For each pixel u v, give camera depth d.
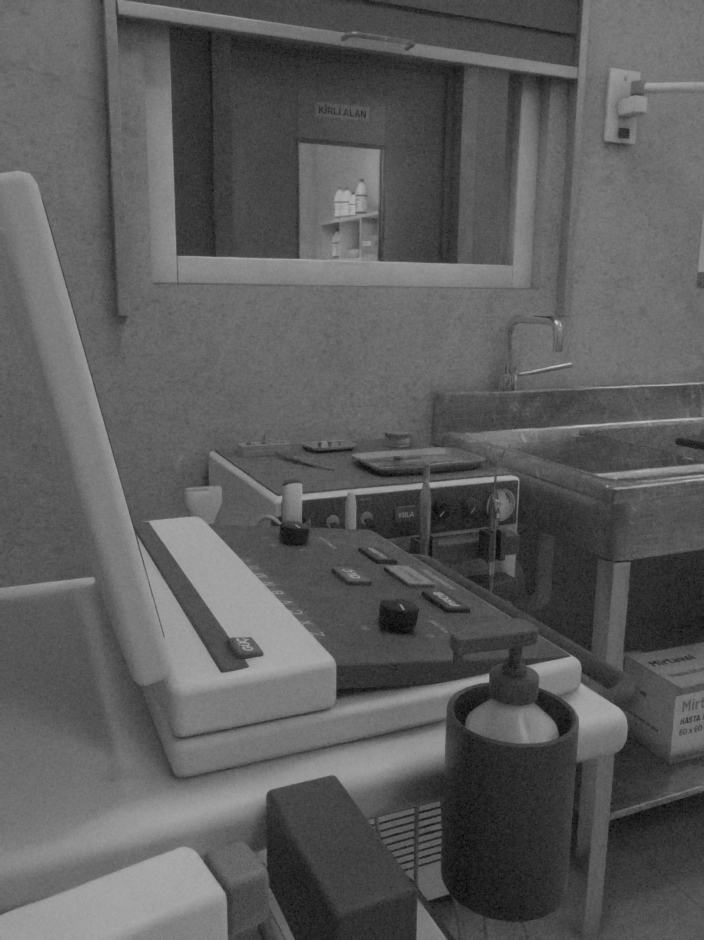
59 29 1.424
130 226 1.533
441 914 1.593
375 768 0.571
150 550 0.809
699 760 1.710
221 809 0.526
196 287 1.603
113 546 0.498
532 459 1.552
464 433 1.838
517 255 1.914
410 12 1.655
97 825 0.504
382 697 0.607
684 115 1.991
